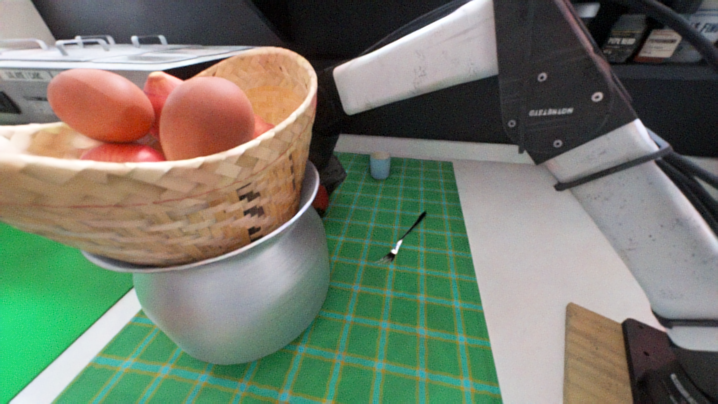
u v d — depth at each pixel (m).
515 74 0.178
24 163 0.107
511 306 0.379
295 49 0.701
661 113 0.629
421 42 0.226
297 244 0.280
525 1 0.157
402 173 0.707
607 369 0.297
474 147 0.749
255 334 0.267
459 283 0.412
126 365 0.318
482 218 0.546
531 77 0.173
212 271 0.231
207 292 0.232
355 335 0.345
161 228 0.159
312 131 0.372
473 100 0.693
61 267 0.441
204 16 0.696
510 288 0.404
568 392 0.280
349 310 0.375
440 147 0.768
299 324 0.308
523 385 0.297
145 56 0.523
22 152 0.196
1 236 0.506
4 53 0.549
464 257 0.456
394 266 0.441
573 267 0.437
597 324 0.341
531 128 0.187
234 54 0.557
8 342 0.338
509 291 0.400
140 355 0.327
